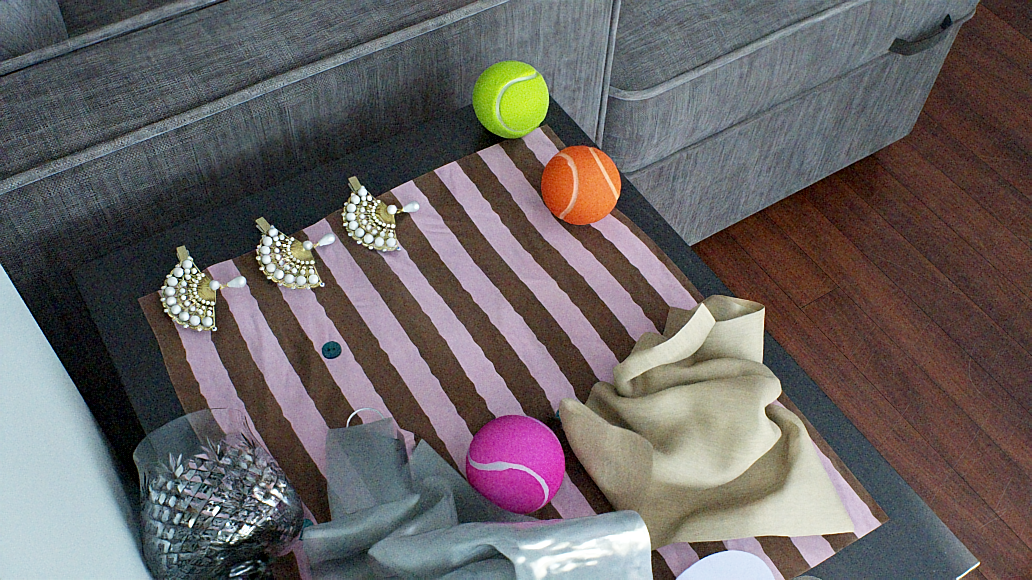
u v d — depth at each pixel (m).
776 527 0.672
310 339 0.789
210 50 0.938
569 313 0.810
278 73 0.928
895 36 1.465
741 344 0.764
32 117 0.876
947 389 1.549
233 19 0.964
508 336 0.796
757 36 1.299
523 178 0.894
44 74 0.908
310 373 0.771
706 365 0.724
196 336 0.788
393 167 0.898
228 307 0.799
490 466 0.665
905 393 1.542
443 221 0.863
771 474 0.706
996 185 1.798
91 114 0.880
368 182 0.887
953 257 1.700
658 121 1.277
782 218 1.740
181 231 0.850
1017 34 2.041
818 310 1.629
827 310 1.629
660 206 1.482
